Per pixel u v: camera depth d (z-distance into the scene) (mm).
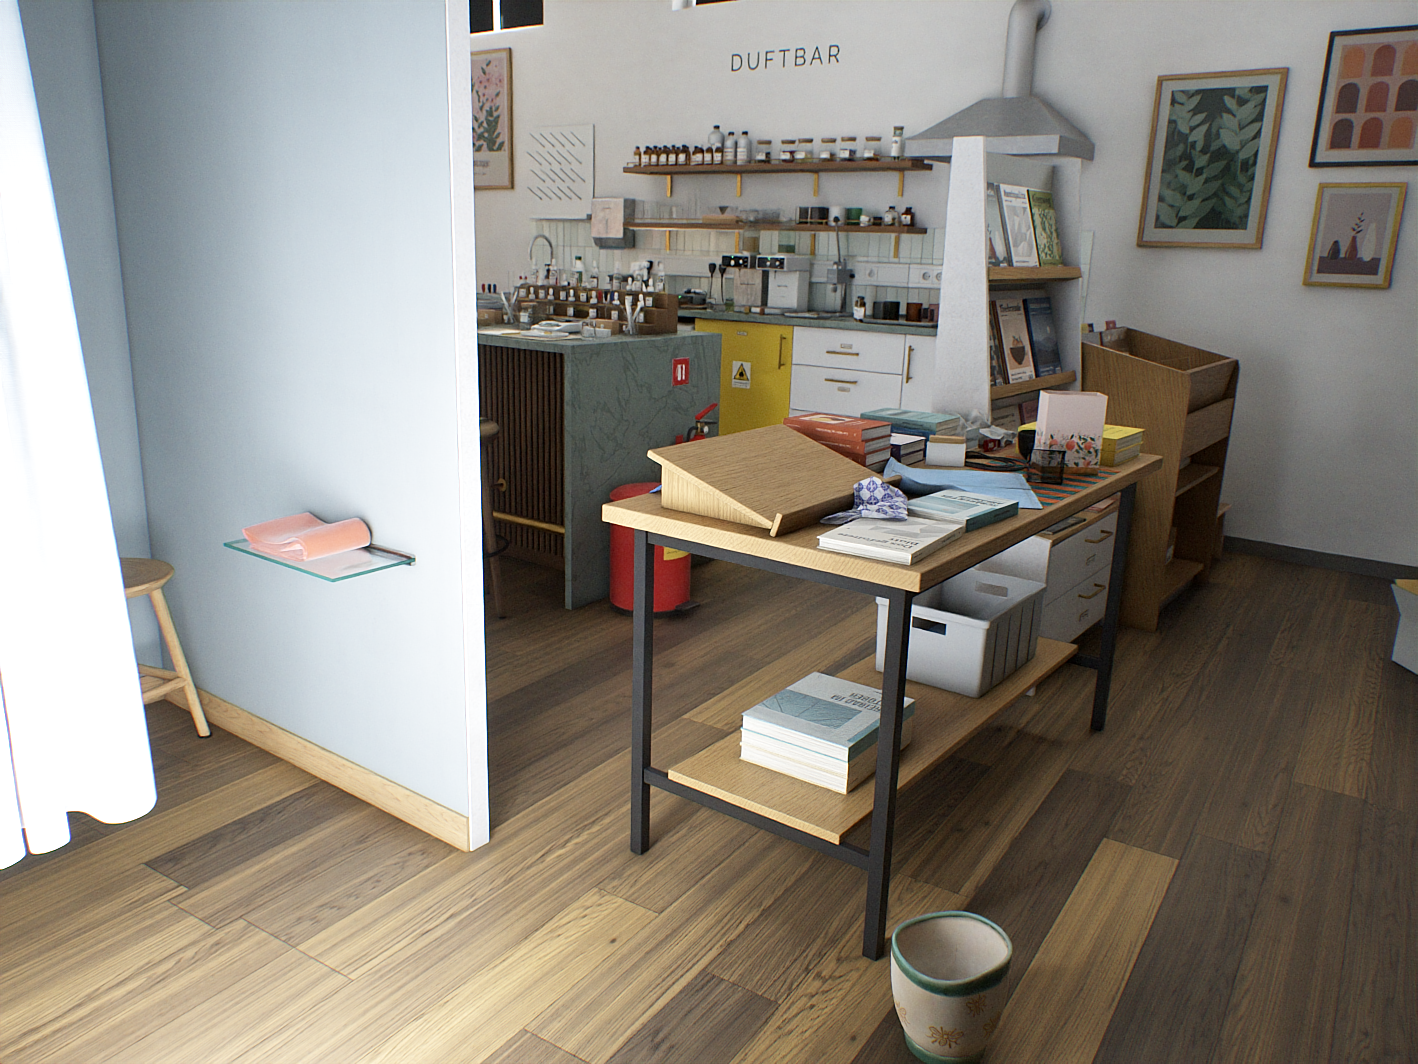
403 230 2071
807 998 1897
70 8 2546
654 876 2248
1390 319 4349
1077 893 2232
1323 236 4413
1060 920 2140
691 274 6262
